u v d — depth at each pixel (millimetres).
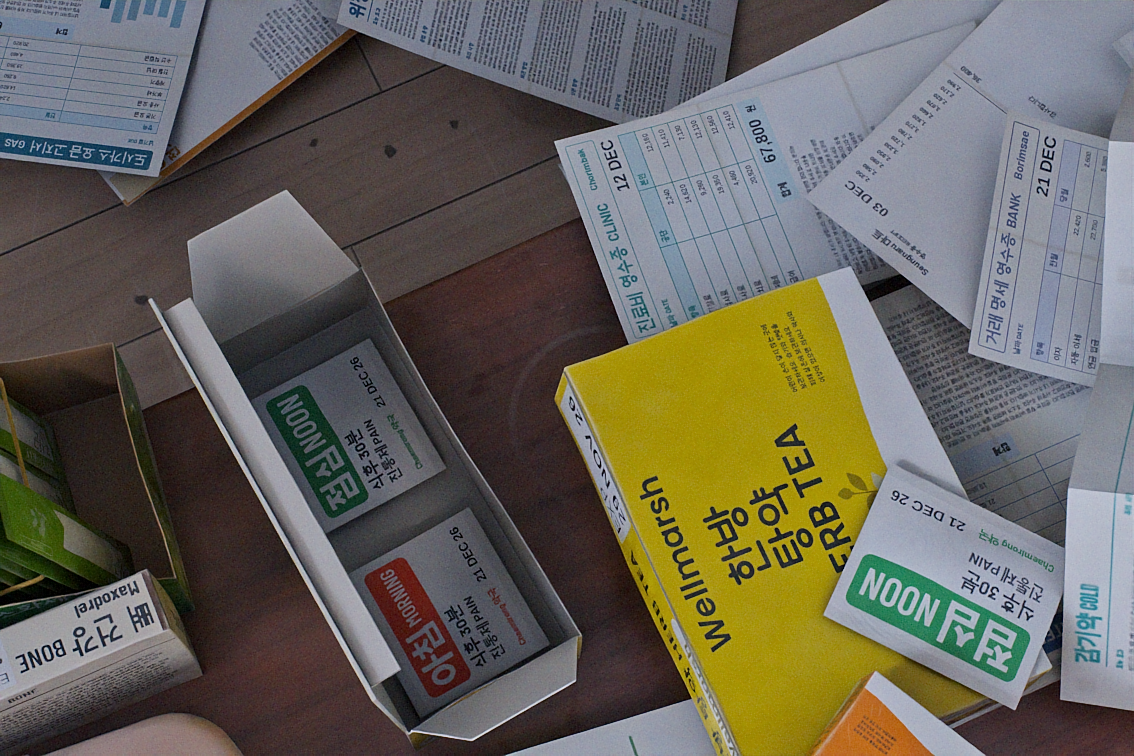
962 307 833
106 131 1198
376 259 1224
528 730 813
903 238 844
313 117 1251
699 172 878
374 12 1184
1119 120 788
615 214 870
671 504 779
